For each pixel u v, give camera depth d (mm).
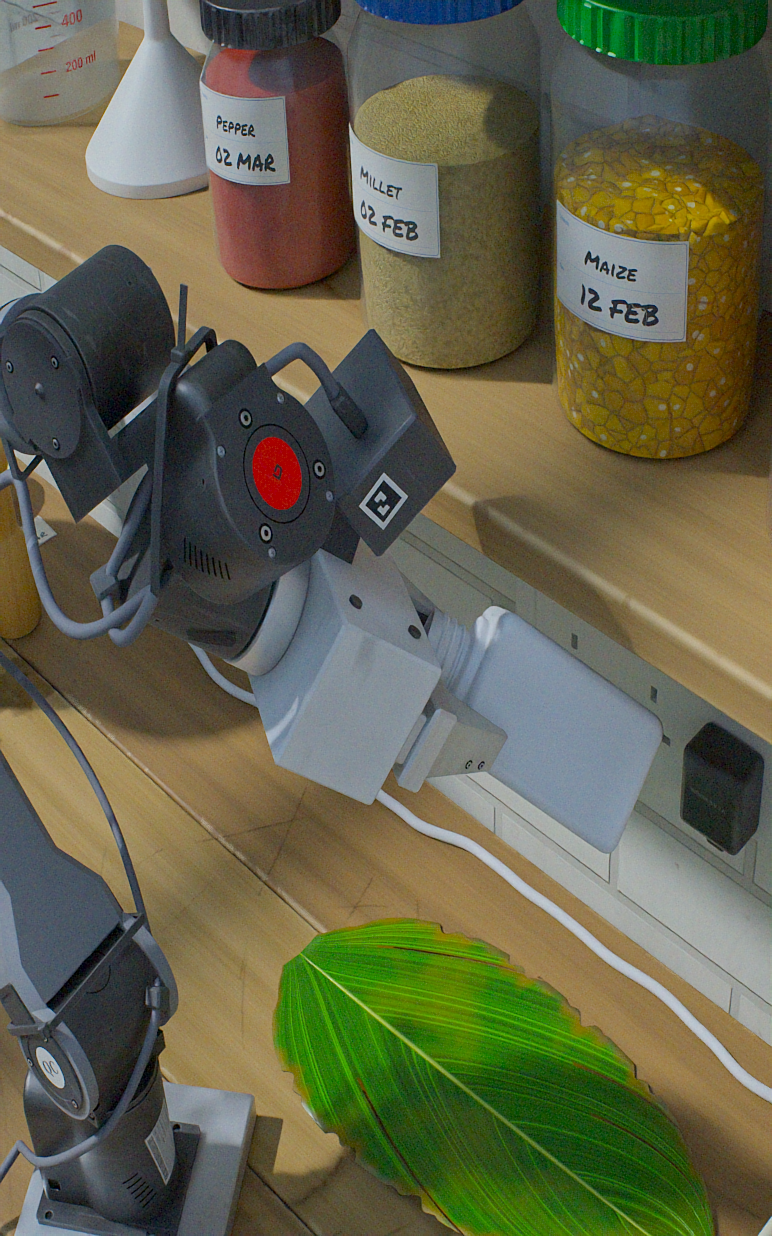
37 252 982
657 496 759
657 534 739
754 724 678
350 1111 1056
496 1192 1012
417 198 788
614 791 778
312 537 648
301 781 1290
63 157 1047
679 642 694
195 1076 1101
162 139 990
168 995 941
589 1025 1114
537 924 1179
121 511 1504
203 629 697
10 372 682
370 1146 1033
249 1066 1105
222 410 633
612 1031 1109
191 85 999
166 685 1375
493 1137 1050
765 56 808
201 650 1387
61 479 694
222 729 1335
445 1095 1076
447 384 831
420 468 687
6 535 1385
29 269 1469
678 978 1137
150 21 986
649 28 674
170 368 634
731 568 720
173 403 634
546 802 775
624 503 756
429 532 1171
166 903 1209
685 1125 1052
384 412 689
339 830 1252
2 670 1399
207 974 1162
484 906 1193
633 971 1135
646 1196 1015
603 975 1143
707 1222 996
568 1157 1040
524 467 779
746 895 1061
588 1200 1015
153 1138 974
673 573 720
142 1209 991
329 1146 1058
